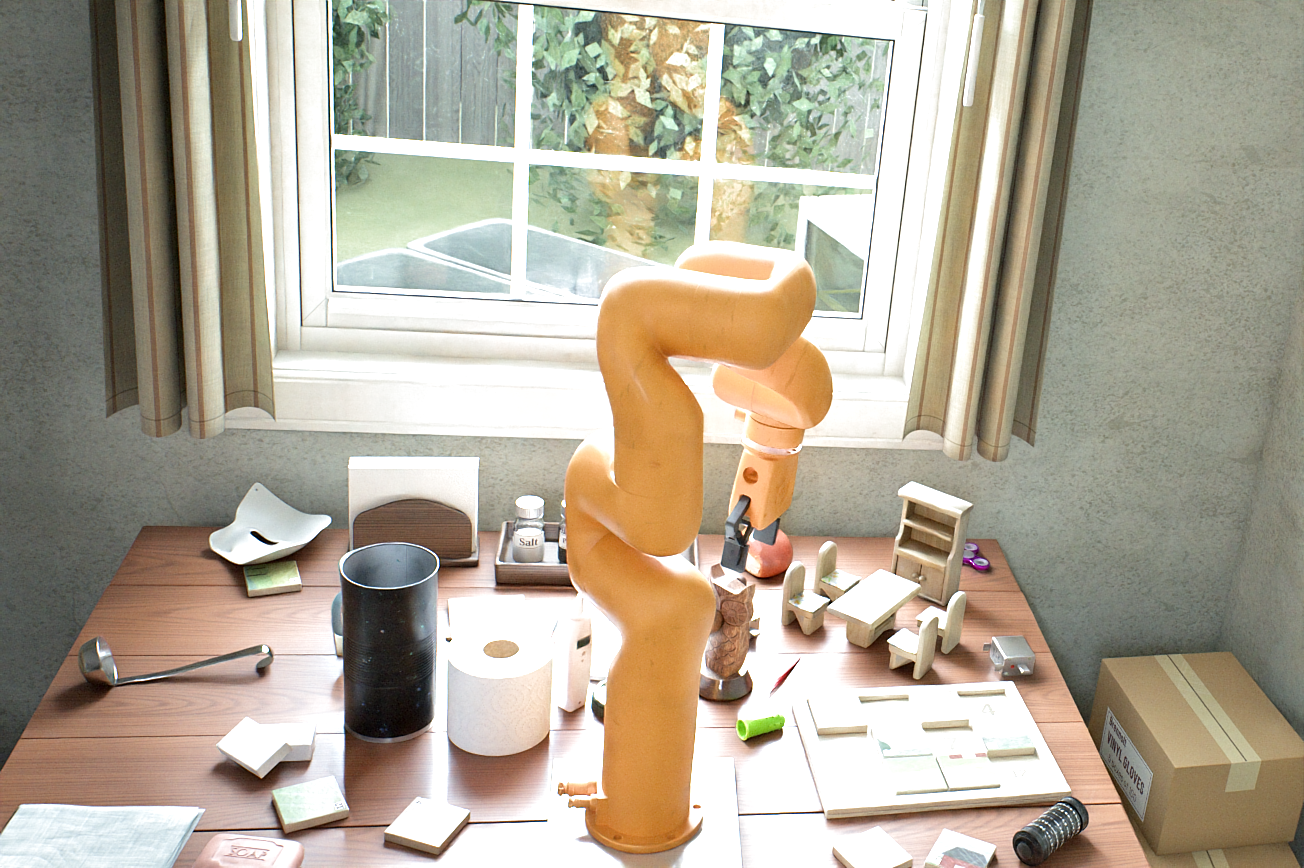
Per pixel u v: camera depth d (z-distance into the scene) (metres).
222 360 1.989
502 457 2.218
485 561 2.091
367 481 2.006
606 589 1.518
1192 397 2.431
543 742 1.744
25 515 2.100
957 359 2.158
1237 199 2.312
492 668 1.686
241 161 1.929
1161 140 2.248
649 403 1.404
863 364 2.357
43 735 1.638
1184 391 2.423
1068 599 2.531
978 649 2.055
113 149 1.876
